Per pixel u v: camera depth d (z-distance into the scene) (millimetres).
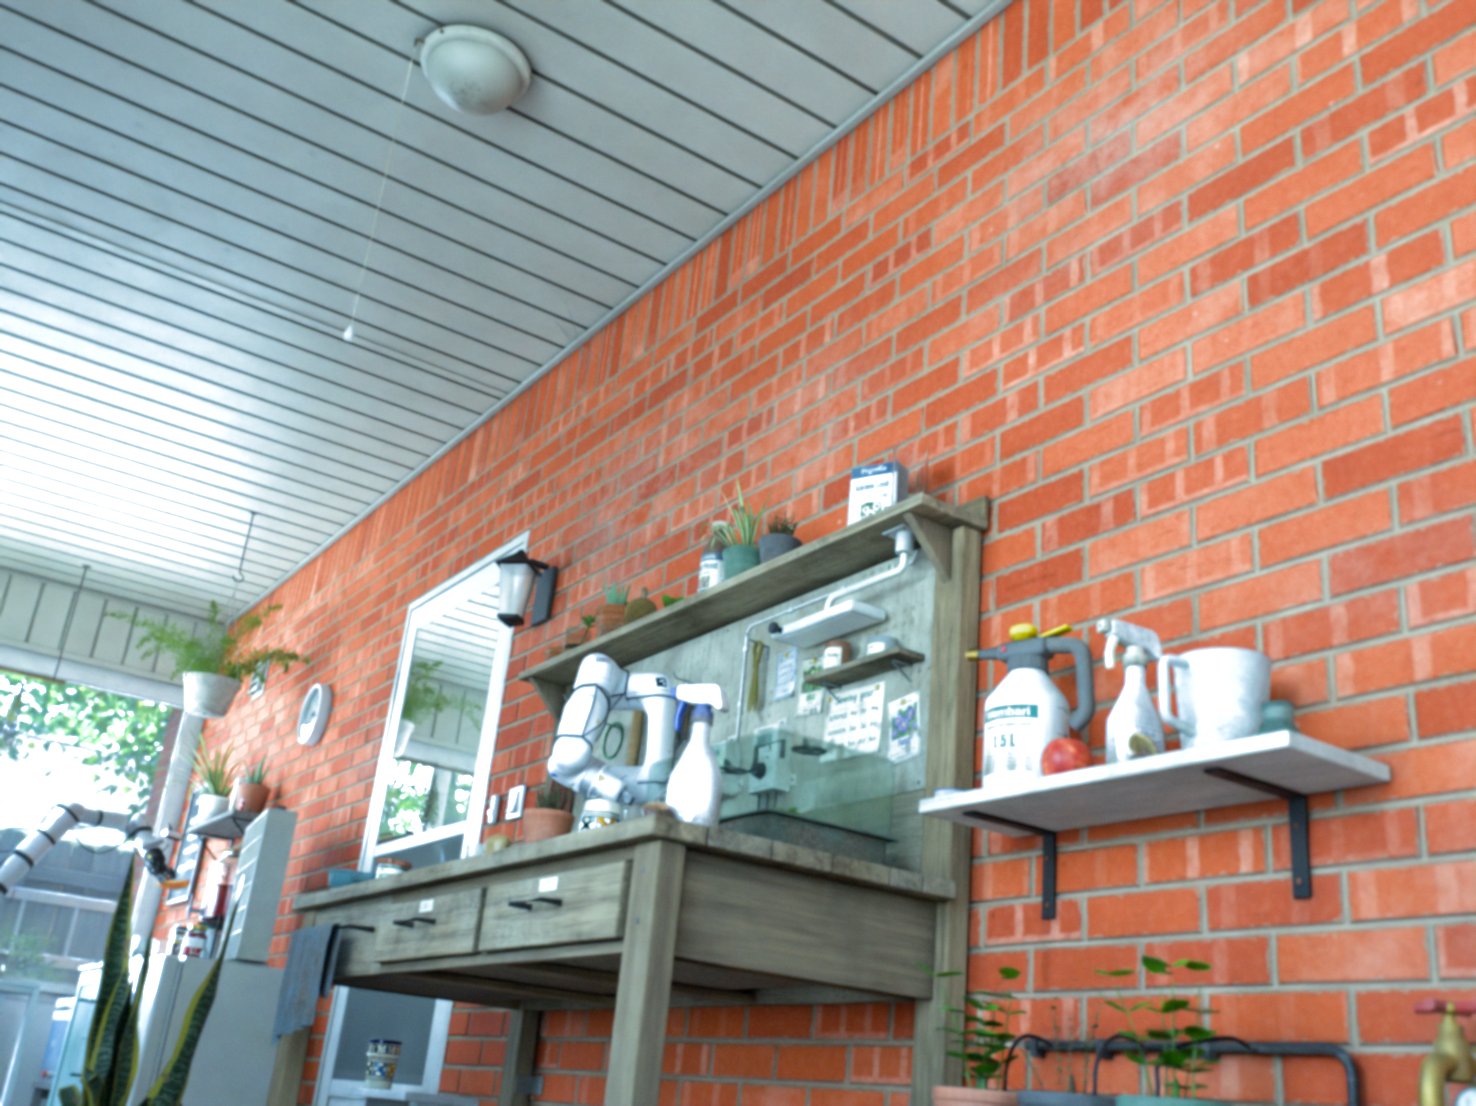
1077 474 2322
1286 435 1988
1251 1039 1763
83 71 3368
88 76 3383
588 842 2066
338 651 5567
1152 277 2308
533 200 3684
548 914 2131
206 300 4309
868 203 3137
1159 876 1952
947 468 2619
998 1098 1835
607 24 3065
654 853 1949
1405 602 1762
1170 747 2000
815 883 2108
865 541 2562
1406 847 1666
